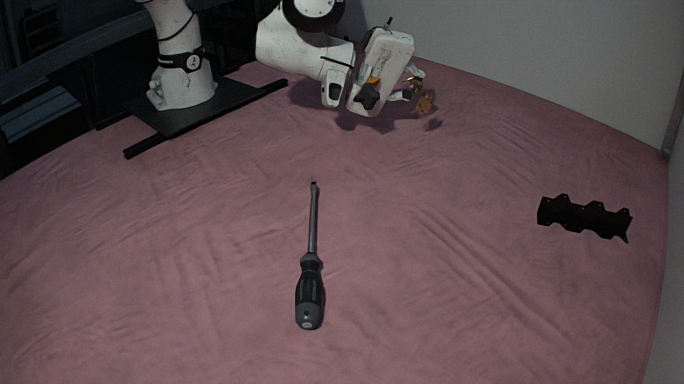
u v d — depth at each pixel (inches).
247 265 23.12
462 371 17.08
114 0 197.27
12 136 77.05
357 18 55.59
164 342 18.59
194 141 34.88
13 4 146.67
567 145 33.62
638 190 27.73
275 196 28.30
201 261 23.34
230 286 21.82
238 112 39.17
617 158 31.87
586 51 35.60
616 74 34.08
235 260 23.44
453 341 18.53
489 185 28.81
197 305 20.67
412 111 38.58
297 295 20.13
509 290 20.85
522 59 41.90
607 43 33.26
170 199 28.22
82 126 89.65
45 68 62.36
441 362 17.61
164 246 24.32
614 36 32.24
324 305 20.77
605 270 21.17
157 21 33.30
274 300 21.06
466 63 47.52
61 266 22.47
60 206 27.65
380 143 33.75
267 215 26.68
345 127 36.06
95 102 130.37
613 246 22.78
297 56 27.36
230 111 39.44
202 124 37.45
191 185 29.55
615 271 20.97
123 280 21.88
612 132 36.14
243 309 20.55
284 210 27.07
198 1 81.15
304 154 32.58
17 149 76.33
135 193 28.88
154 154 33.38
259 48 27.09
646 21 28.46
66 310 19.62
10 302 19.45
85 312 19.68
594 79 36.40
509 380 16.31
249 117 38.18
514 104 40.48
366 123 36.62
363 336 19.13
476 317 19.60
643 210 25.57
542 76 41.07
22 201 28.23
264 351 18.47
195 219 26.43
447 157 31.92
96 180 30.46
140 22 73.73
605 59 34.31
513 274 21.78
